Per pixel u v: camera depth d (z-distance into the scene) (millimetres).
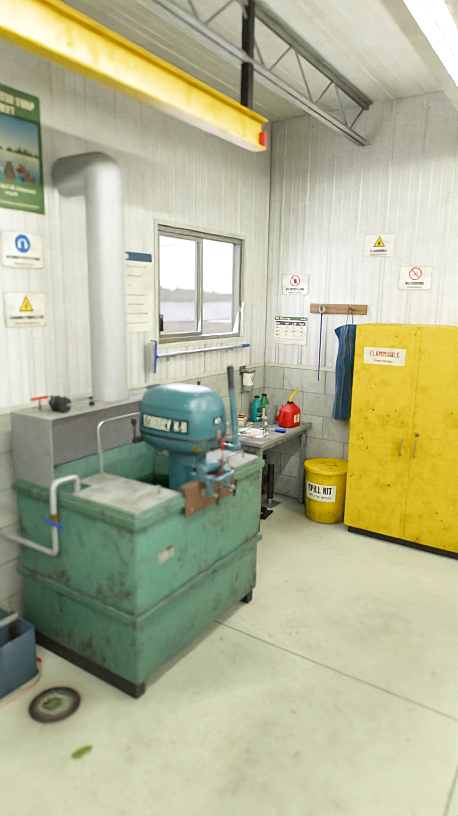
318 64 3388
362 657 2826
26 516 2732
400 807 1993
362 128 4197
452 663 2790
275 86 3060
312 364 4760
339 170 4354
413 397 3843
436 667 2758
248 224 4504
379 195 4213
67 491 3019
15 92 2622
